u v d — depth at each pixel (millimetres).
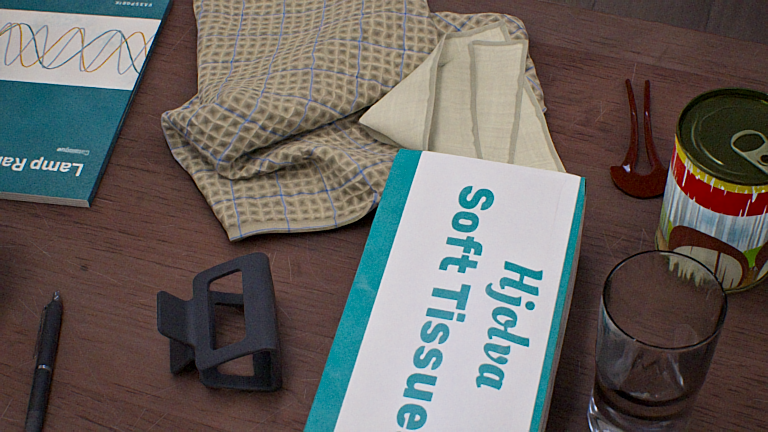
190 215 832
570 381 736
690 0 2069
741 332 752
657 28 931
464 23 918
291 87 855
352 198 824
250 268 743
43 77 914
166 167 861
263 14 951
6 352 767
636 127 853
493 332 674
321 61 873
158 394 743
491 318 680
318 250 808
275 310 757
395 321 682
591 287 779
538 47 923
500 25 910
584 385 734
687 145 718
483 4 956
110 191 849
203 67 900
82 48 933
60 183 845
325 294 785
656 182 827
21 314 785
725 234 729
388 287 697
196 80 916
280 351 759
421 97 851
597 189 831
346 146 852
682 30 928
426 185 744
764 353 742
